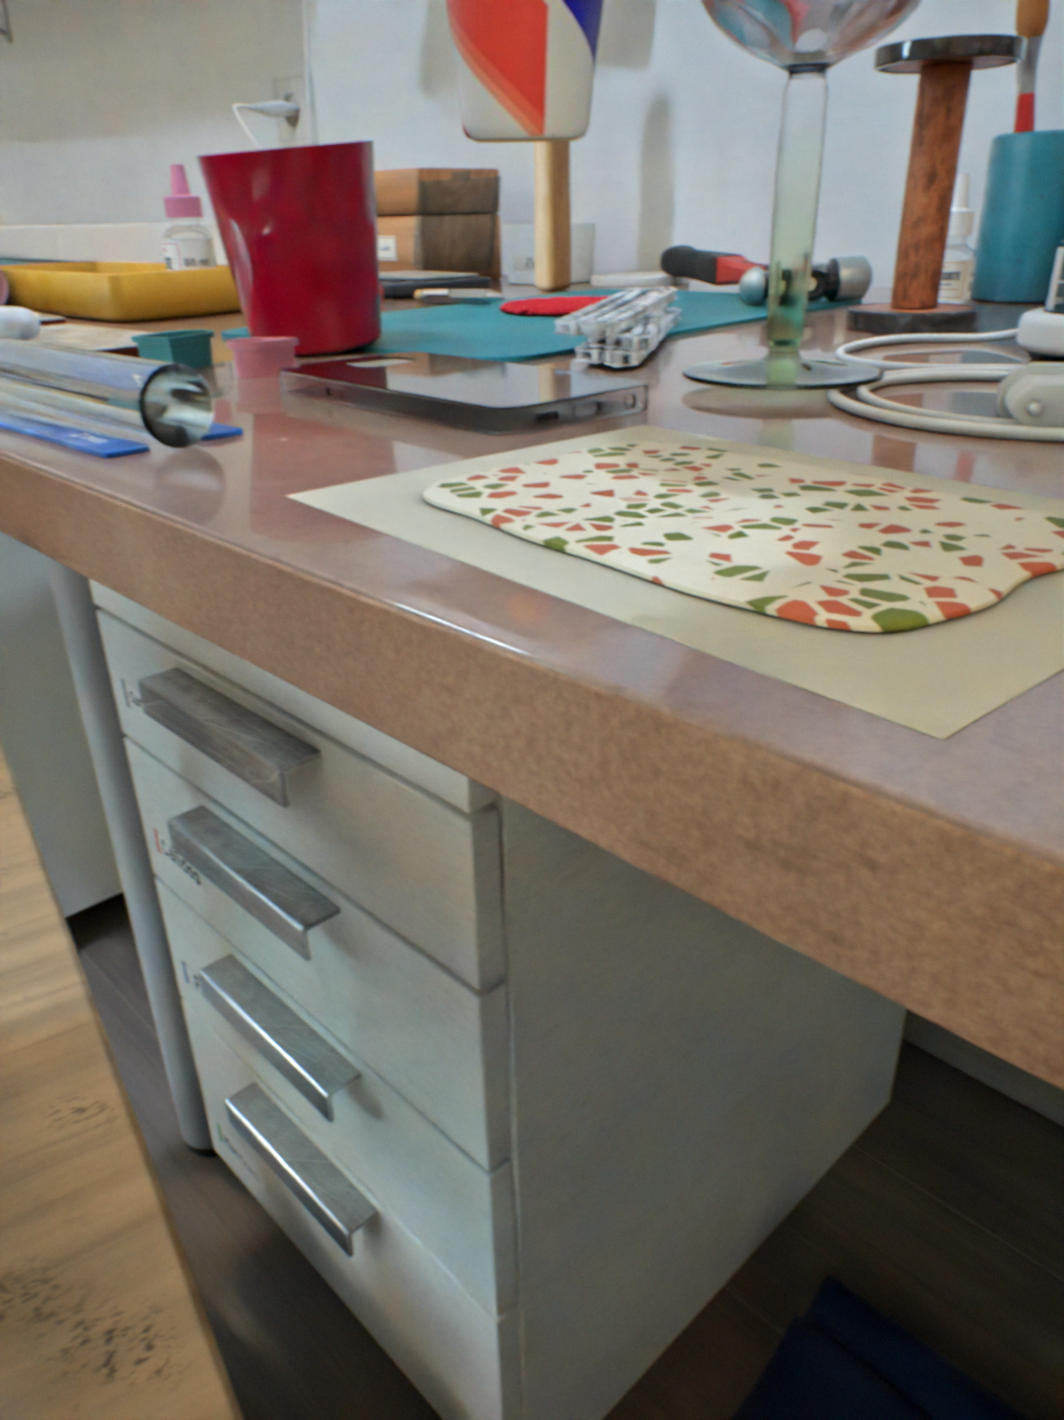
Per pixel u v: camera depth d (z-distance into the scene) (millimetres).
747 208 927
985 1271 852
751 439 309
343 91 1265
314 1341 812
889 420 323
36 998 269
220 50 1420
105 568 285
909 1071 1050
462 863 465
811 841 133
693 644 165
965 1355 791
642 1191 683
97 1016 264
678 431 321
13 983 274
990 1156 955
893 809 123
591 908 535
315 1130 725
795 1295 837
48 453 314
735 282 776
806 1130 871
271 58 1345
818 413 345
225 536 228
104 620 702
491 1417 658
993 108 759
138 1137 228
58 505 296
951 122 517
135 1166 220
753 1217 846
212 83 1458
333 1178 708
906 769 127
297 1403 770
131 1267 199
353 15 1210
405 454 301
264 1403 771
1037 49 632
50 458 308
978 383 393
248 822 632
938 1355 755
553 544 211
